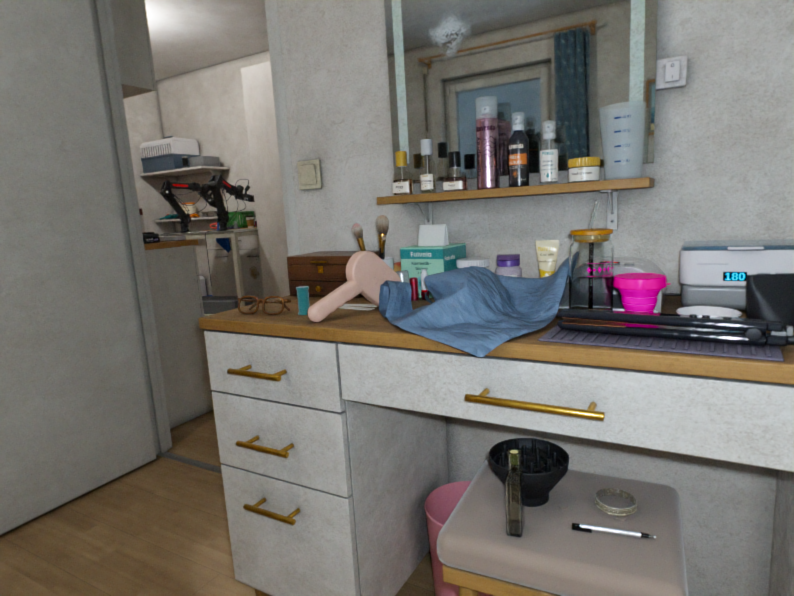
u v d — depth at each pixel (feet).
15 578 4.838
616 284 2.881
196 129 16.931
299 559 3.647
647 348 2.316
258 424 3.611
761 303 2.524
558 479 2.797
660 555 2.455
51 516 5.847
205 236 13.037
